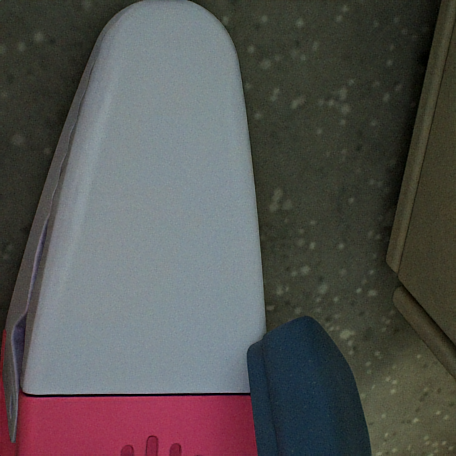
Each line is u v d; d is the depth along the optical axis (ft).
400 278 0.534
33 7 0.442
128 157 0.425
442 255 0.486
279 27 0.485
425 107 0.498
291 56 0.495
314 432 0.366
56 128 0.476
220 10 0.470
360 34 0.501
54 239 0.420
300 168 0.532
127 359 0.428
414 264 0.517
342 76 0.510
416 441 0.681
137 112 0.426
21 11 0.441
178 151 0.433
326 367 0.400
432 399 0.663
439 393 0.662
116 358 0.426
